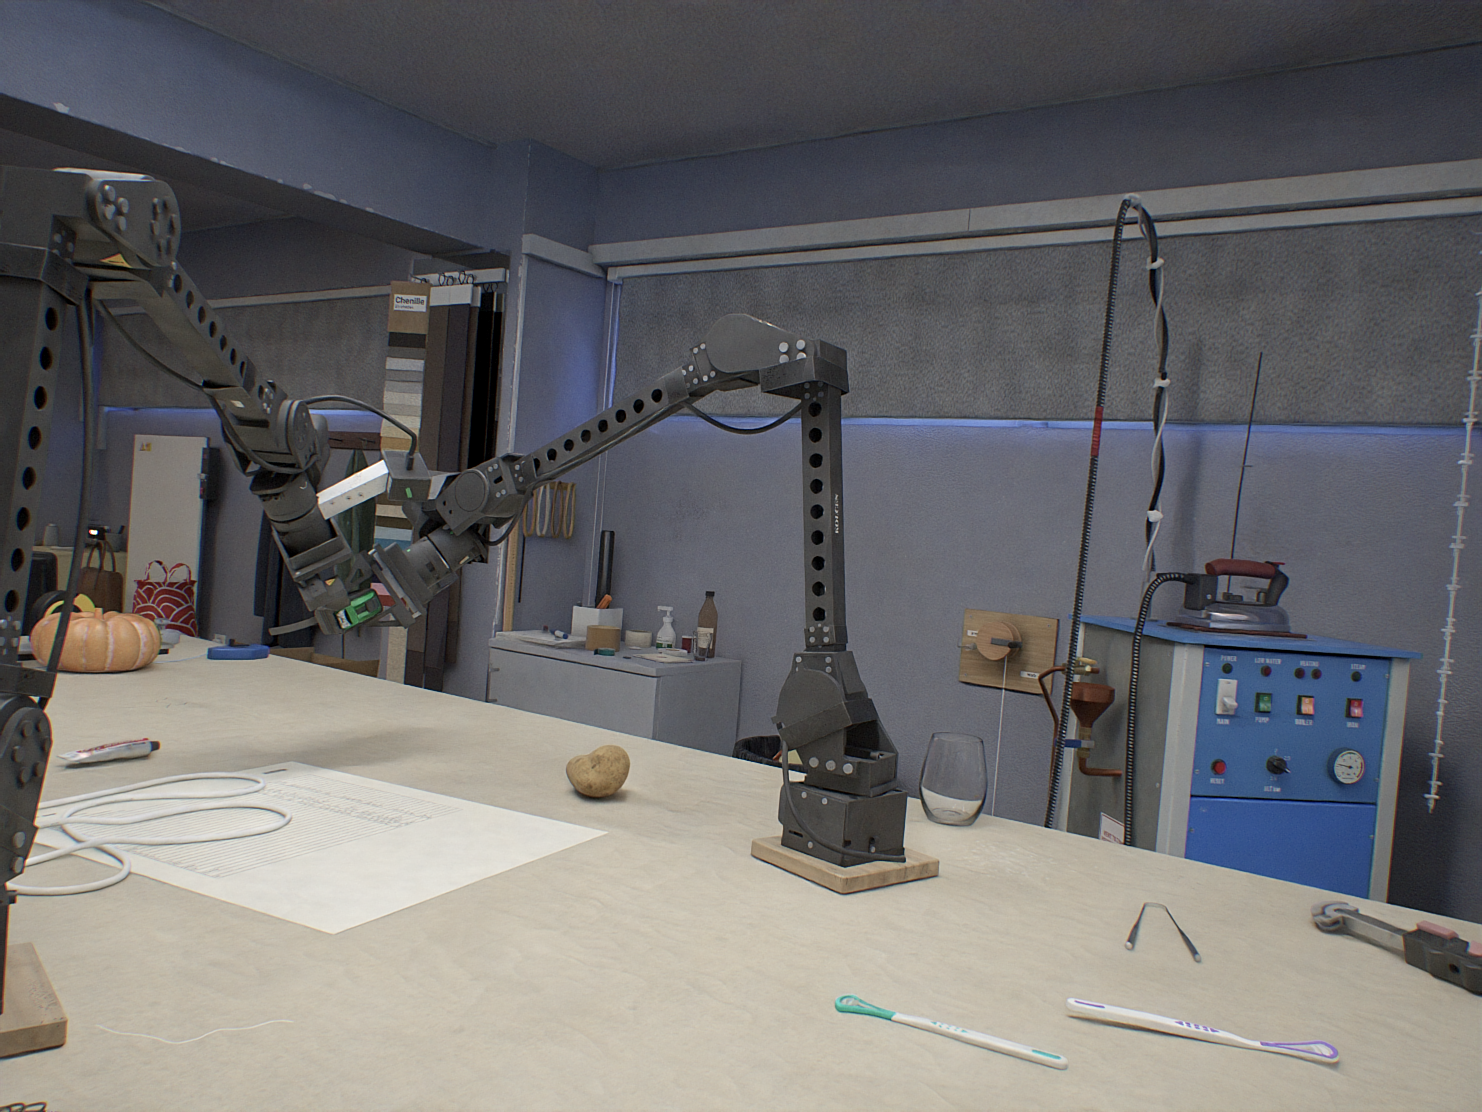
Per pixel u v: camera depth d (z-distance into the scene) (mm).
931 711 3233
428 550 1449
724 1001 848
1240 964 1015
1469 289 2478
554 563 3868
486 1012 798
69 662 1982
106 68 2743
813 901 1093
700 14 2641
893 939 1007
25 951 791
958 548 3196
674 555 3768
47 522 5754
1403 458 2586
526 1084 702
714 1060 754
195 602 5213
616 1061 741
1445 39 2470
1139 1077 779
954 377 3157
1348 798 2208
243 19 2879
